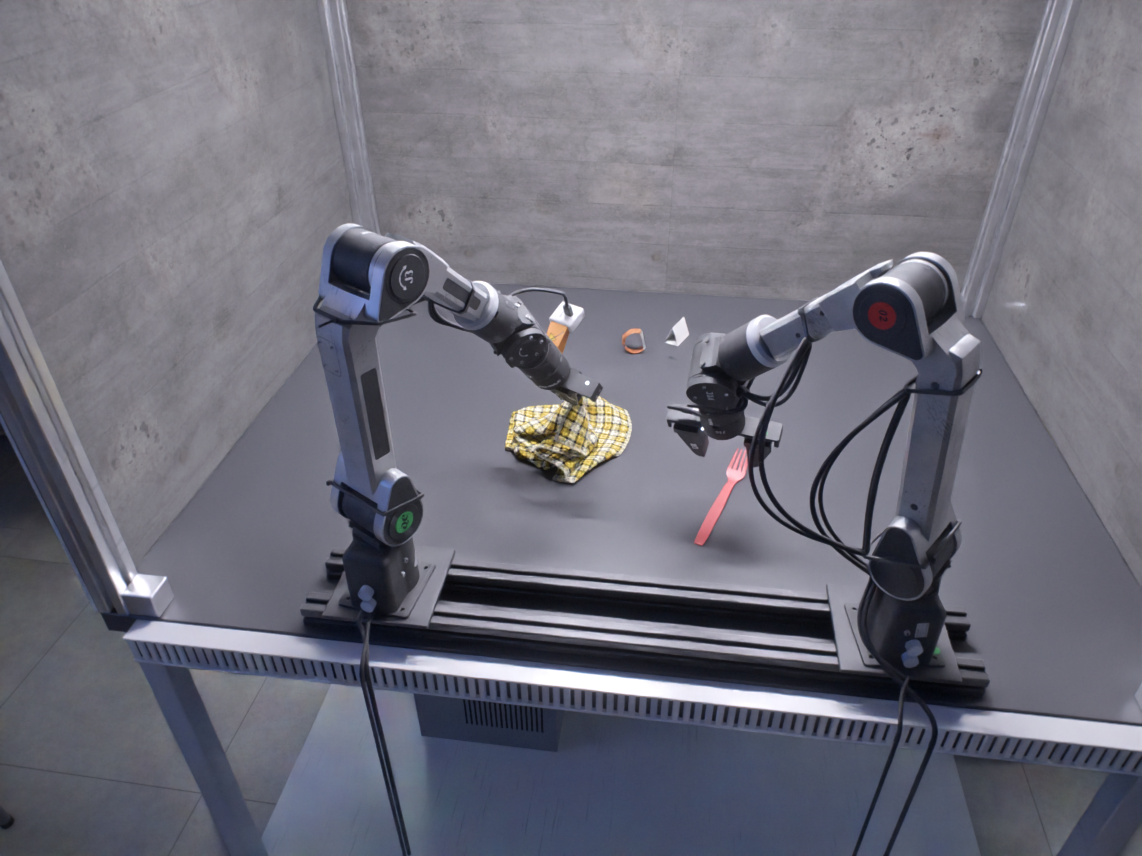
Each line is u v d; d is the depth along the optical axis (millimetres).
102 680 2020
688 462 1252
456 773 1565
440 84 1557
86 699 1975
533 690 931
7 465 2740
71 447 886
